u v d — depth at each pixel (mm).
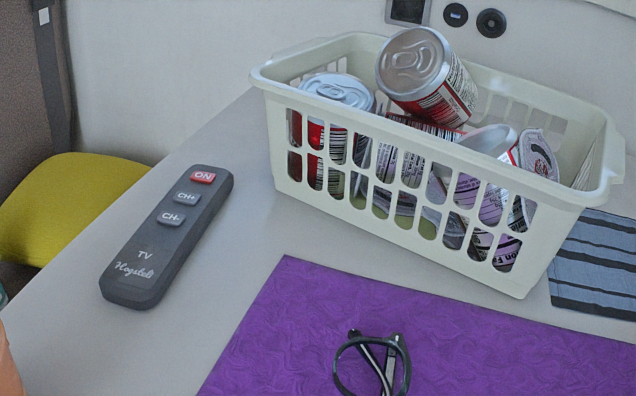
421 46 364
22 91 749
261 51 731
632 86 569
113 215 378
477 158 281
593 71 581
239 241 367
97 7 776
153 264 314
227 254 354
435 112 388
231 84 780
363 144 382
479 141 333
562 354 294
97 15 785
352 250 370
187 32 751
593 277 361
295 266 348
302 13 676
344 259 361
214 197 384
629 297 342
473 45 623
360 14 651
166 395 252
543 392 268
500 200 308
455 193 322
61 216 668
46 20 745
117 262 311
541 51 594
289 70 401
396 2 624
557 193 260
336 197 421
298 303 319
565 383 274
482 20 588
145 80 831
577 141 400
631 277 363
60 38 806
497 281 338
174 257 324
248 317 305
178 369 268
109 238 355
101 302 302
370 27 657
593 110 383
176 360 273
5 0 640
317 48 428
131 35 787
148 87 837
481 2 587
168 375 263
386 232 377
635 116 589
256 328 298
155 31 768
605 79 580
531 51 599
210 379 263
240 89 780
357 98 369
